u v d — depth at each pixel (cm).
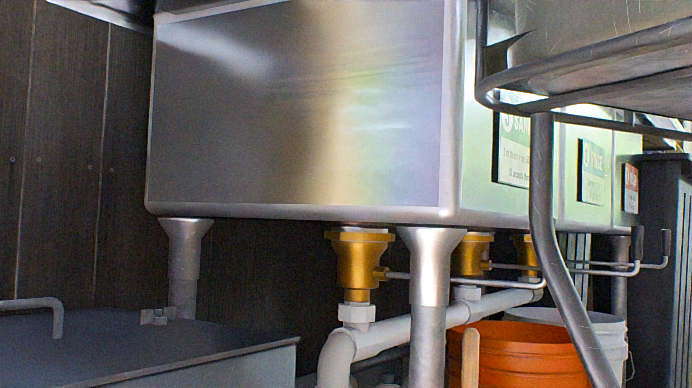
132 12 97.3
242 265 152.0
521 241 176.2
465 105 72.7
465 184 72.8
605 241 193.8
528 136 90.9
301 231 171.7
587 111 125.1
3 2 103.7
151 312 80.9
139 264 126.7
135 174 125.8
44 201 109.7
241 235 151.7
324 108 80.2
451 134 71.4
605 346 154.5
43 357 60.5
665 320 184.3
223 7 90.6
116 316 87.2
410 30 74.5
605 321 173.9
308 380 123.8
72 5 90.7
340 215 78.5
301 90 82.3
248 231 153.8
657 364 184.7
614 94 38.5
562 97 41.2
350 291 100.2
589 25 33.0
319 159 80.1
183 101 93.6
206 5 90.5
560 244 205.0
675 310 187.8
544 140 42.8
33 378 52.6
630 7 30.8
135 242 125.8
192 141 92.1
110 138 120.9
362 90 77.5
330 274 183.5
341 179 78.2
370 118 76.6
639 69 35.0
